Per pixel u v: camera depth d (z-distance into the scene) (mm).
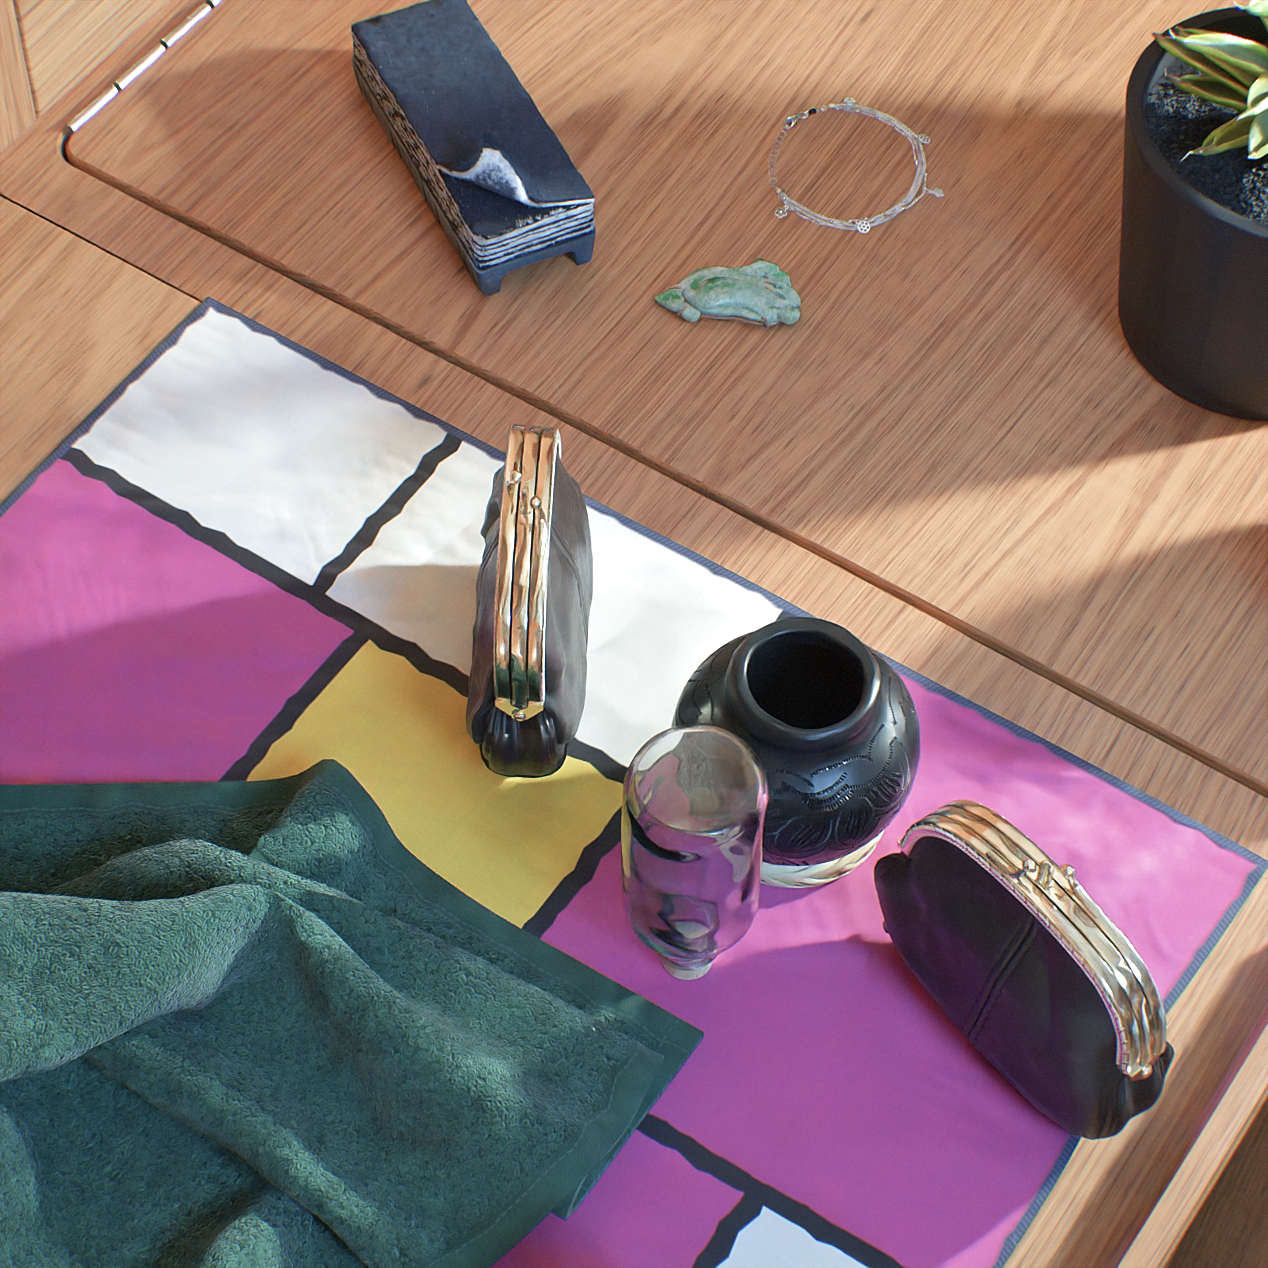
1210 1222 1057
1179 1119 807
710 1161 799
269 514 933
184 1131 799
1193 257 924
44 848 853
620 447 980
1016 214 1044
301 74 1086
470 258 1009
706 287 1009
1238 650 928
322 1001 792
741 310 1007
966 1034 807
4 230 1011
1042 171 1057
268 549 925
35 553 924
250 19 1105
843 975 834
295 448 950
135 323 984
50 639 904
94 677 895
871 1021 825
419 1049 776
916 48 1096
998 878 760
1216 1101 788
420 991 804
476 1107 770
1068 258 1031
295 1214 777
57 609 911
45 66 557
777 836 811
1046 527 958
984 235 1037
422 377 995
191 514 933
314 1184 768
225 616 909
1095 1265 780
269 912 794
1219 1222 1052
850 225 1038
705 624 908
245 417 958
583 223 1010
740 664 809
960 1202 791
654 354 1002
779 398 990
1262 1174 1006
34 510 934
